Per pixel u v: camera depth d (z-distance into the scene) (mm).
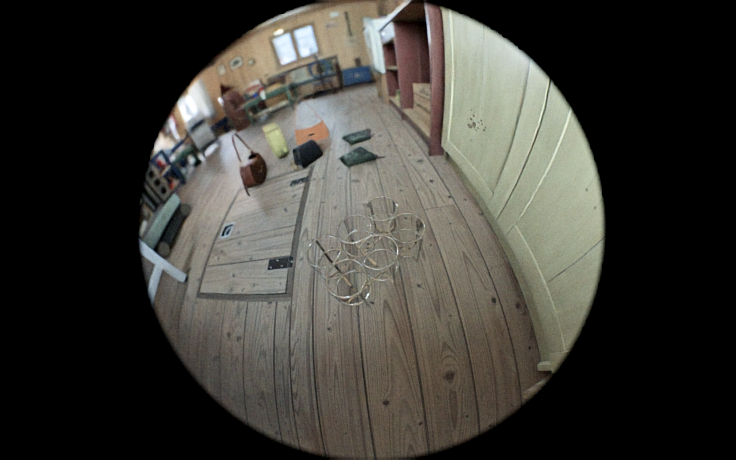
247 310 495
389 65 1243
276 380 348
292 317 474
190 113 2546
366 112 1516
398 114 1369
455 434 204
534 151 257
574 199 182
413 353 377
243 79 2601
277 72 2766
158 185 671
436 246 557
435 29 358
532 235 325
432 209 653
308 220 711
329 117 1602
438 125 733
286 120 1977
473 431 195
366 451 205
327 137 1232
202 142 2095
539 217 293
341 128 1311
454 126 601
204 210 979
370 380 346
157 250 654
